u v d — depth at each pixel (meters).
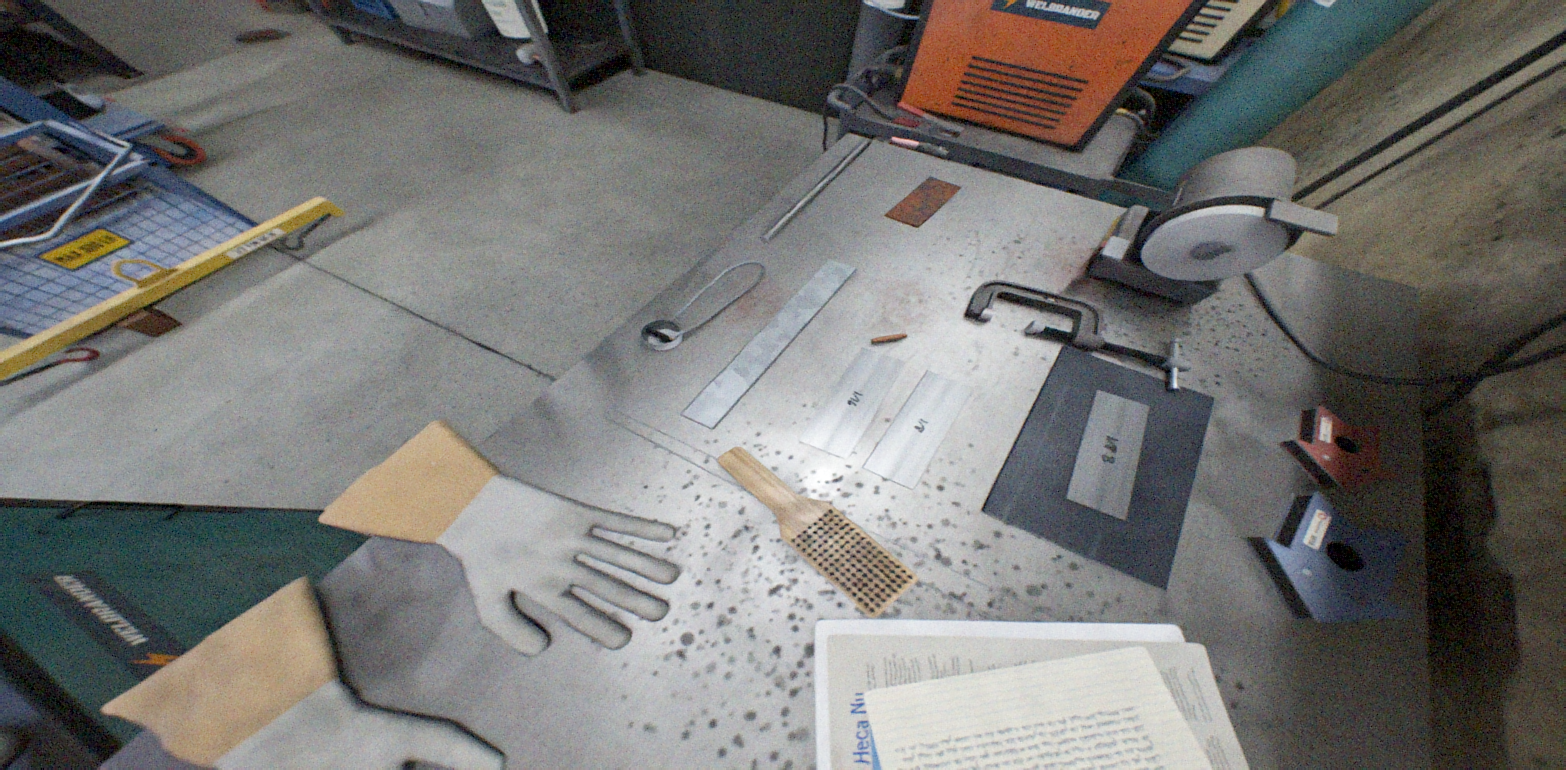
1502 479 0.397
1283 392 0.443
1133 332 0.480
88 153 1.754
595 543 0.348
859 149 0.631
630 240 1.757
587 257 1.705
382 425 1.330
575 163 2.014
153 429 1.314
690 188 1.931
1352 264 0.706
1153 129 1.669
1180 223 0.410
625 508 0.375
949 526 0.371
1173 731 0.299
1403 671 0.321
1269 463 0.403
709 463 0.397
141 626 0.516
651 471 0.392
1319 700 0.312
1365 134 0.894
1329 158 0.950
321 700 0.298
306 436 1.308
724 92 2.352
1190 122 0.969
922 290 0.508
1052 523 0.369
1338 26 0.743
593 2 2.243
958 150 1.117
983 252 0.541
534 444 0.404
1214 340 0.476
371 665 0.316
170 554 0.655
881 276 0.518
